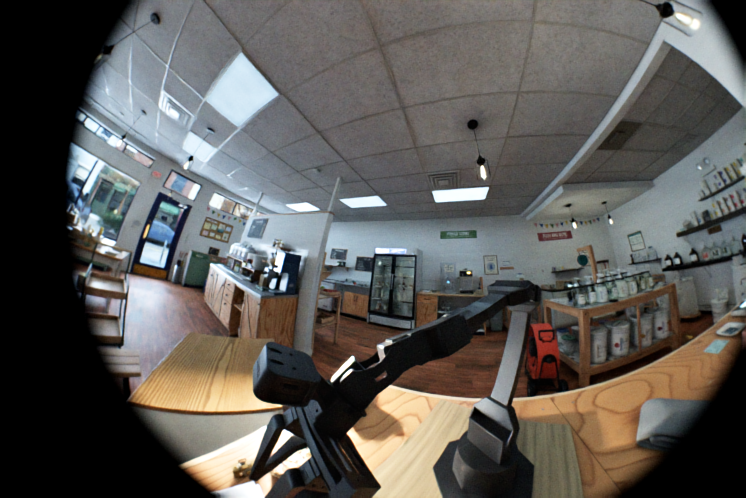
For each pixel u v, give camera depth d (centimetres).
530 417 22.6
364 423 24.2
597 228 335.4
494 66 105.2
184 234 211.2
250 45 72.8
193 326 95.4
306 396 6.6
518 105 135.3
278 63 94.7
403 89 131.3
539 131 160.3
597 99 105.3
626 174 188.3
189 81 72.2
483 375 145.8
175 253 181.4
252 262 212.4
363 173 264.8
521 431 18.3
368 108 150.2
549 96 119.1
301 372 7.6
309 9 63.9
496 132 171.2
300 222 249.0
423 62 108.3
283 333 149.0
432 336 17.2
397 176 269.7
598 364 84.6
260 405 26.2
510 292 26.0
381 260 429.4
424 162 232.7
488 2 64.1
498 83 118.3
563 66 90.4
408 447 17.6
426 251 442.3
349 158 227.3
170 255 168.6
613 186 211.2
